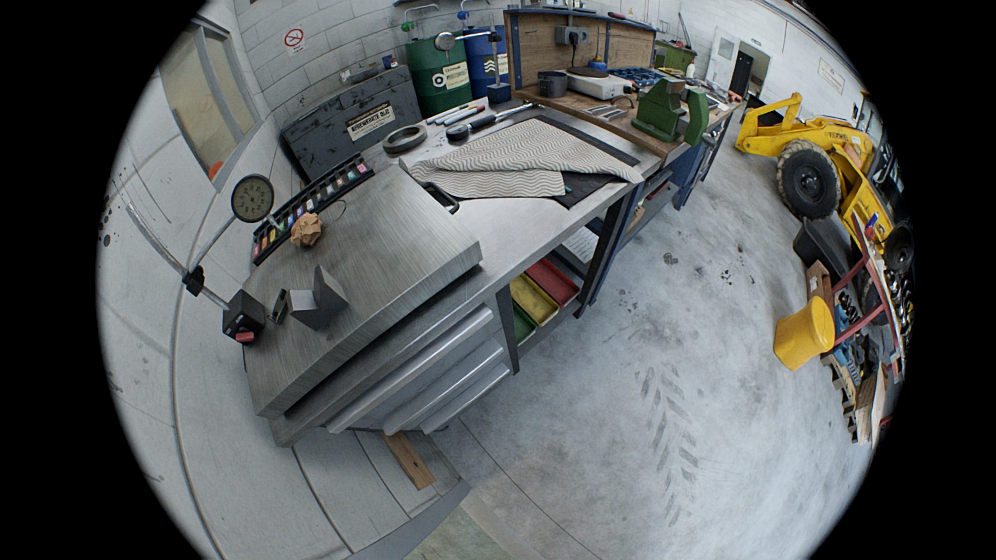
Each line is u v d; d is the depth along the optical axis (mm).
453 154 509
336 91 1467
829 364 740
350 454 426
